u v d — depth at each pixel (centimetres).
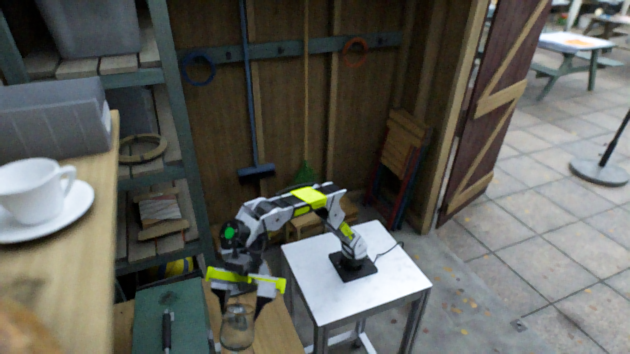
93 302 43.6
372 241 146.2
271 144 263.6
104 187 63.4
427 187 273.4
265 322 118.9
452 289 240.5
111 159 71.3
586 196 330.5
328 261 136.9
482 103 231.1
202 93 224.5
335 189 102.8
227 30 211.0
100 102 81.2
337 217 105.3
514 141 418.9
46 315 42.0
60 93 77.3
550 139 424.2
